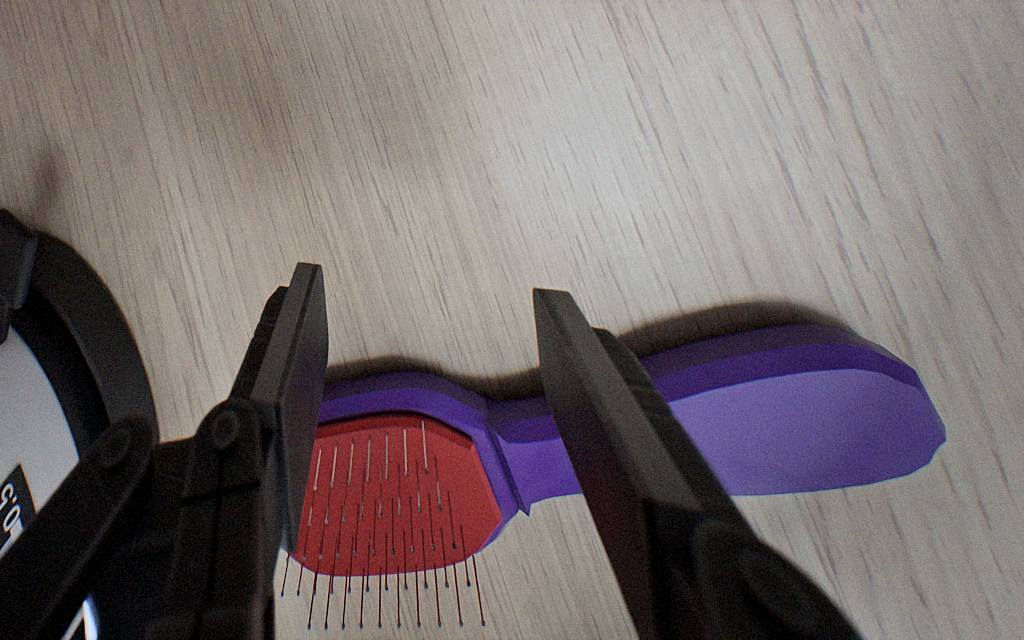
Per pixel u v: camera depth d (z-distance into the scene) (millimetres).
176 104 170
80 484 54
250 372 73
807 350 93
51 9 197
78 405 157
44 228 200
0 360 151
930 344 93
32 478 136
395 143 137
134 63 178
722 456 97
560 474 109
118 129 182
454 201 130
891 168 95
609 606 116
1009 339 89
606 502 55
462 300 130
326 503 132
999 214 89
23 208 206
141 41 176
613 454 51
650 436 51
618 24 114
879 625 96
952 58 91
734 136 105
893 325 95
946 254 92
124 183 181
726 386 97
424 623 135
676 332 110
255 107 156
